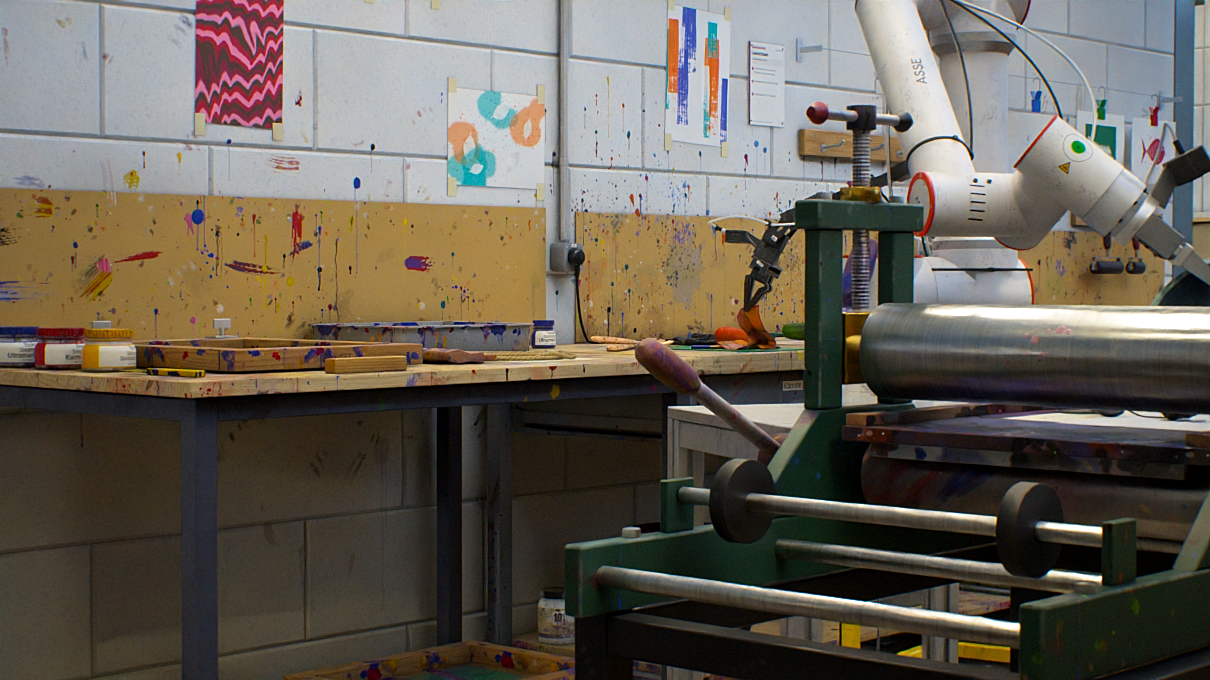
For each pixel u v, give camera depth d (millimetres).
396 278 4181
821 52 5262
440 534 4223
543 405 4292
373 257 4134
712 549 1901
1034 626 1452
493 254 4388
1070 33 6209
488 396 3399
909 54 2530
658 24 4782
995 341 1922
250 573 3925
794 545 1956
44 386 3182
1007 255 2652
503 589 4327
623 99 4696
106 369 3182
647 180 4763
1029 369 1896
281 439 3974
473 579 4371
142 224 3717
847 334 2050
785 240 4164
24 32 3533
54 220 3580
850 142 5332
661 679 3802
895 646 5384
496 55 4389
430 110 4248
